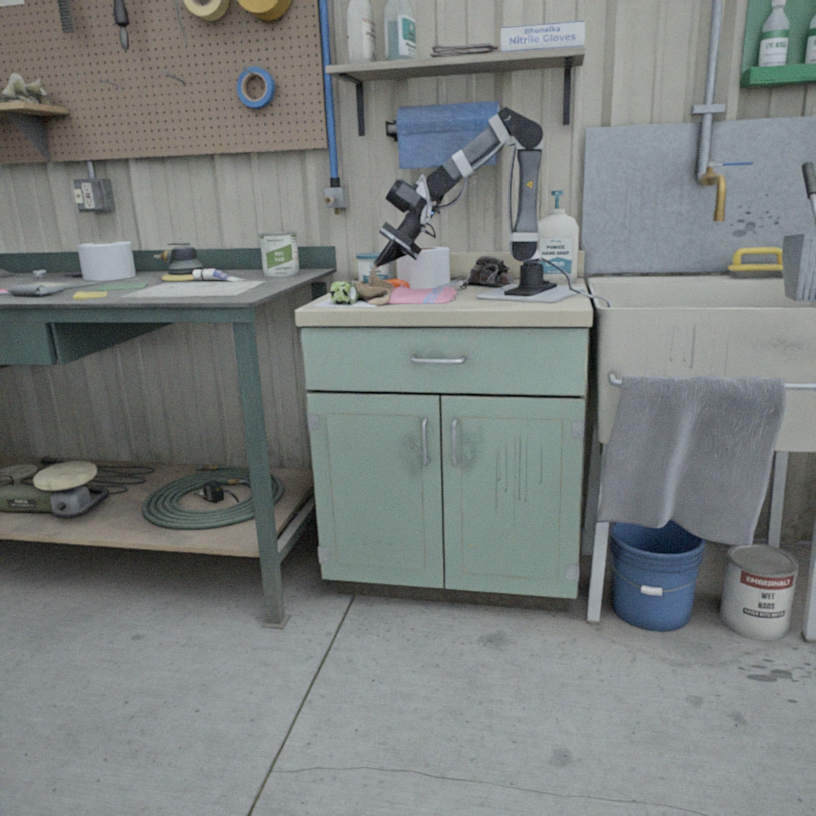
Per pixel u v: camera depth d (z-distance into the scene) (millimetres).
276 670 1746
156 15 2085
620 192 2019
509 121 1658
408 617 1939
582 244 2084
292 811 1348
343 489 1862
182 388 2540
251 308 1631
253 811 1351
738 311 1529
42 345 1770
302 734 1537
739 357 1564
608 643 1798
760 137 1907
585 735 1504
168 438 2614
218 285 1869
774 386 1492
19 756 1507
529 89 2010
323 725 1561
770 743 1464
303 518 2101
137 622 1964
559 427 1691
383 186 2176
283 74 2066
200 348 2476
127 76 2159
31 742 1544
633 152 1980
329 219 2241
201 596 2079
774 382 1495
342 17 2049
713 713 1552
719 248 2014
